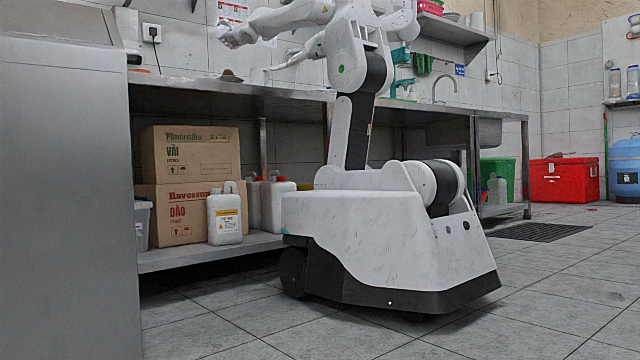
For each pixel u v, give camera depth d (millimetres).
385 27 1531
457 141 2847
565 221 2953
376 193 1208
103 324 916
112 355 926
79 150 890
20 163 828
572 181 4042
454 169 1291
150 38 1967
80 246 890
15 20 866
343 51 1402
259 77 1791
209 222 1596
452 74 3631
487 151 4003
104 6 1870
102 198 916
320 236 1289
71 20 950
